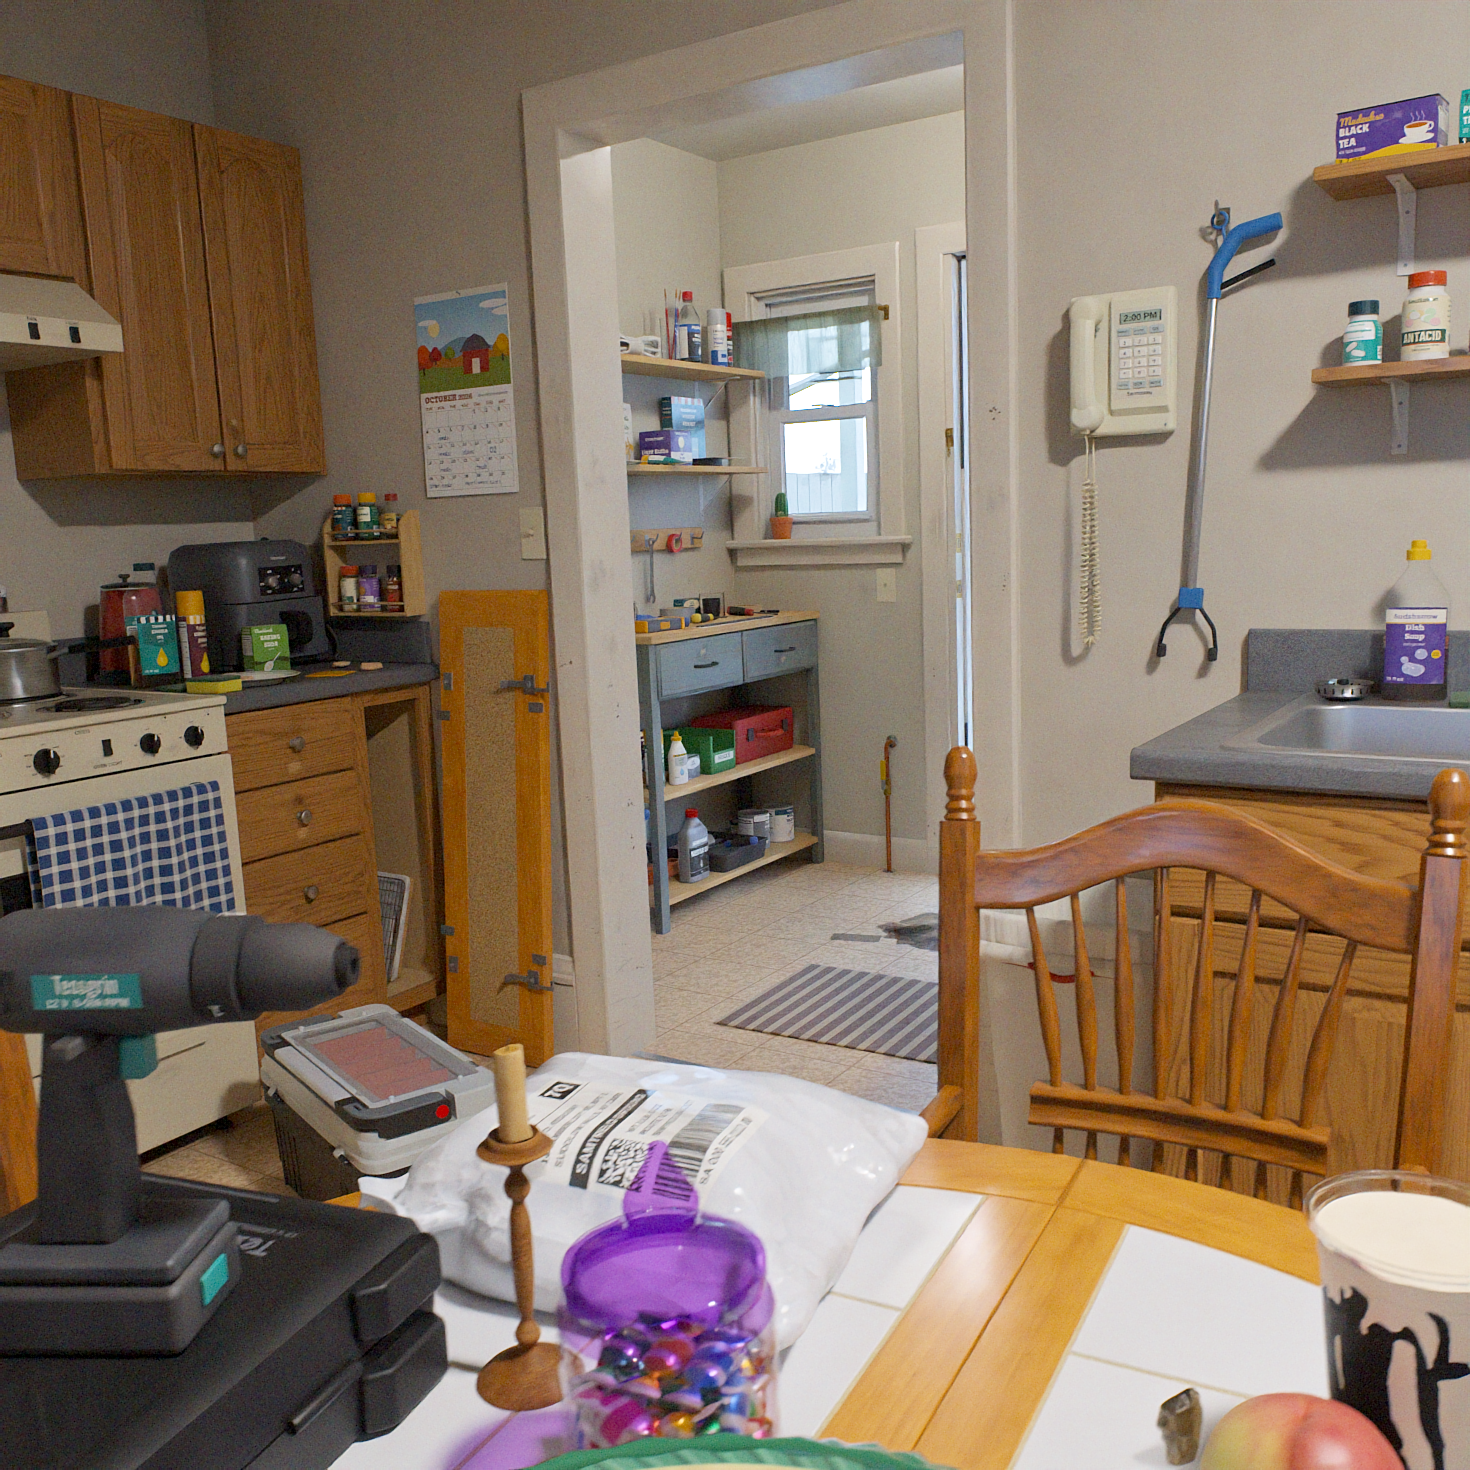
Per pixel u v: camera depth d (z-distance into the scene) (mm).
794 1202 829
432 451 3159
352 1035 2581
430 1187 843
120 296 2874
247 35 3290
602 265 2969
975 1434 693
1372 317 2004
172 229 2975
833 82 2599
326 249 3256
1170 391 2221
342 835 3069
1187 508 2269
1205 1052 1220
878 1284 831
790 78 2565
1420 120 1881
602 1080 920
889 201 4442
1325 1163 1154
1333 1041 1160
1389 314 2065
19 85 2674
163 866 2575
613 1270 790
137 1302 634
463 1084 2316
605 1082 916
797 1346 772
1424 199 2017
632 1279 784
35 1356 645
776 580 4893
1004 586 2443
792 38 2504
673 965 3845
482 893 3186
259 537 3547
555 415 2936
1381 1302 593
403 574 3196
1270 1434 580
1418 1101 1100
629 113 2743
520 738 3082
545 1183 823
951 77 3941
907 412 4521
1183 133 2183
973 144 2358
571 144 2864
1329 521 2154
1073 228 2300
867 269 4507
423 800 3304
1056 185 2304
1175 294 2205
